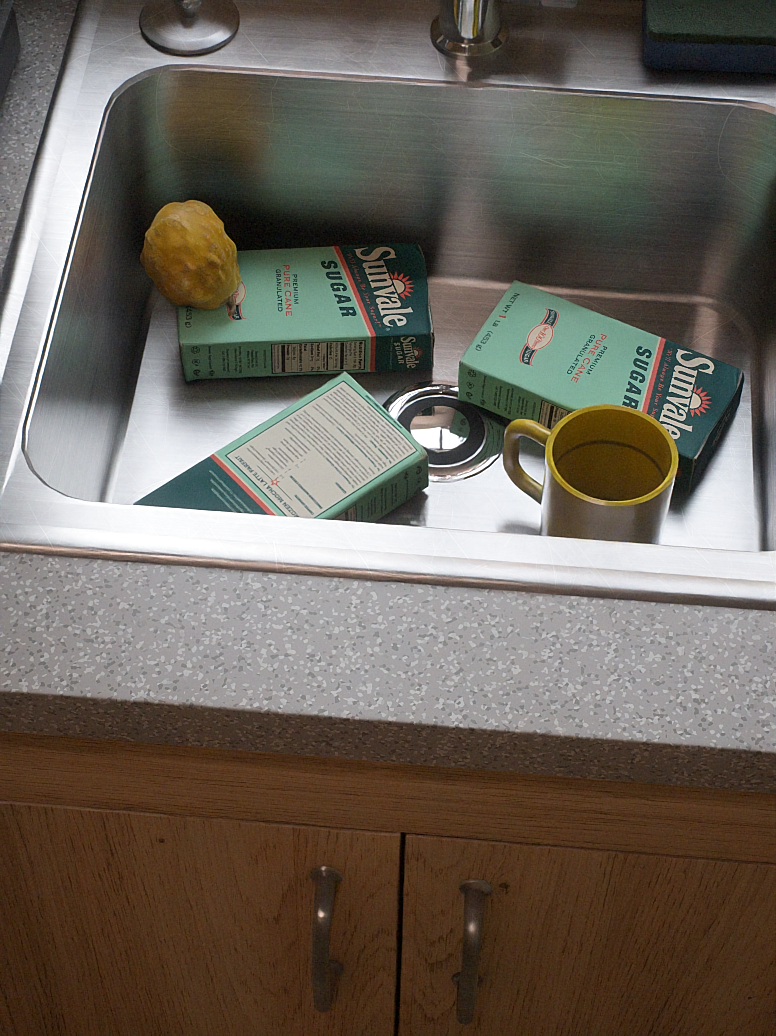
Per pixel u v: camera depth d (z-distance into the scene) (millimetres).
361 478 1341
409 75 1388
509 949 1354
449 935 1346
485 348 1410
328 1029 1475
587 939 1333
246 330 1421
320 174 1450
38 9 1430
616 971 1365
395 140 1422
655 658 1104
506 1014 1430
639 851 1239
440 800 1213
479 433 1421
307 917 1343
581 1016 1423
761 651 1107
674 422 1378
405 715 1080
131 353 1454
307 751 1107
